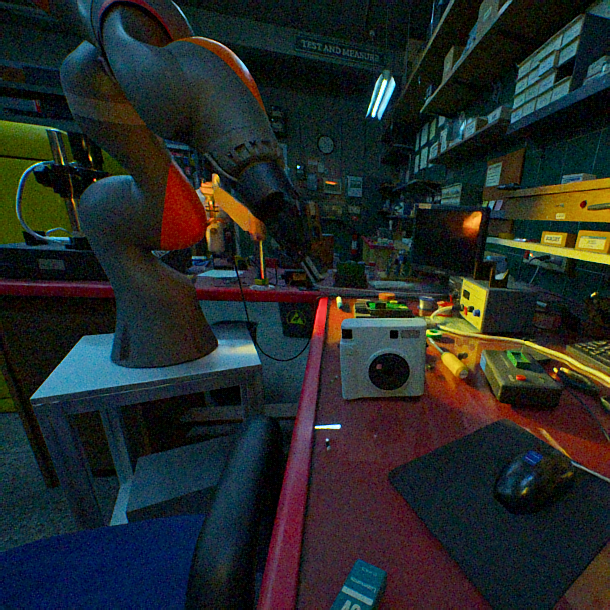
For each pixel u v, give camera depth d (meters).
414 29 3.481
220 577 0.308
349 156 5.509
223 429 1.589
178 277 0.830
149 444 1.226
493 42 1.721
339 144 5.416
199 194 1.176
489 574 0.256
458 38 2.261
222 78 0.416
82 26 0.469
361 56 3.888
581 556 0.276
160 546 0.582
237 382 0.843
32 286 0.935
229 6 3.368
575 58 1.201
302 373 2.206
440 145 2.776
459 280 1.046
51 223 1.378
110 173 1.678
